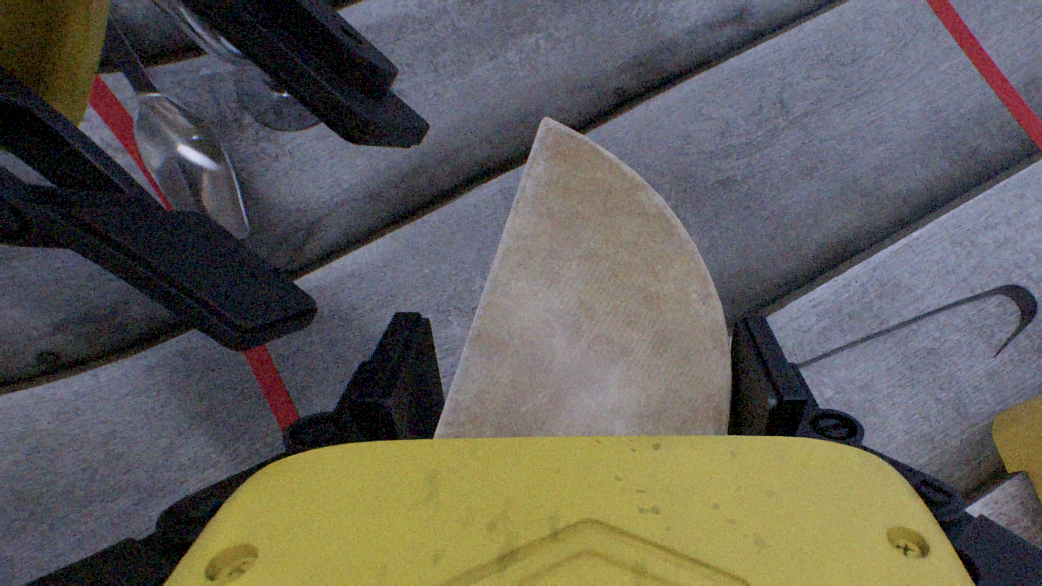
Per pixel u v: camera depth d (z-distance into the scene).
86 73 0.162
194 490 0.372
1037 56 0.456
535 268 0.147
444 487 0.081
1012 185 0.435
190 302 0.140
